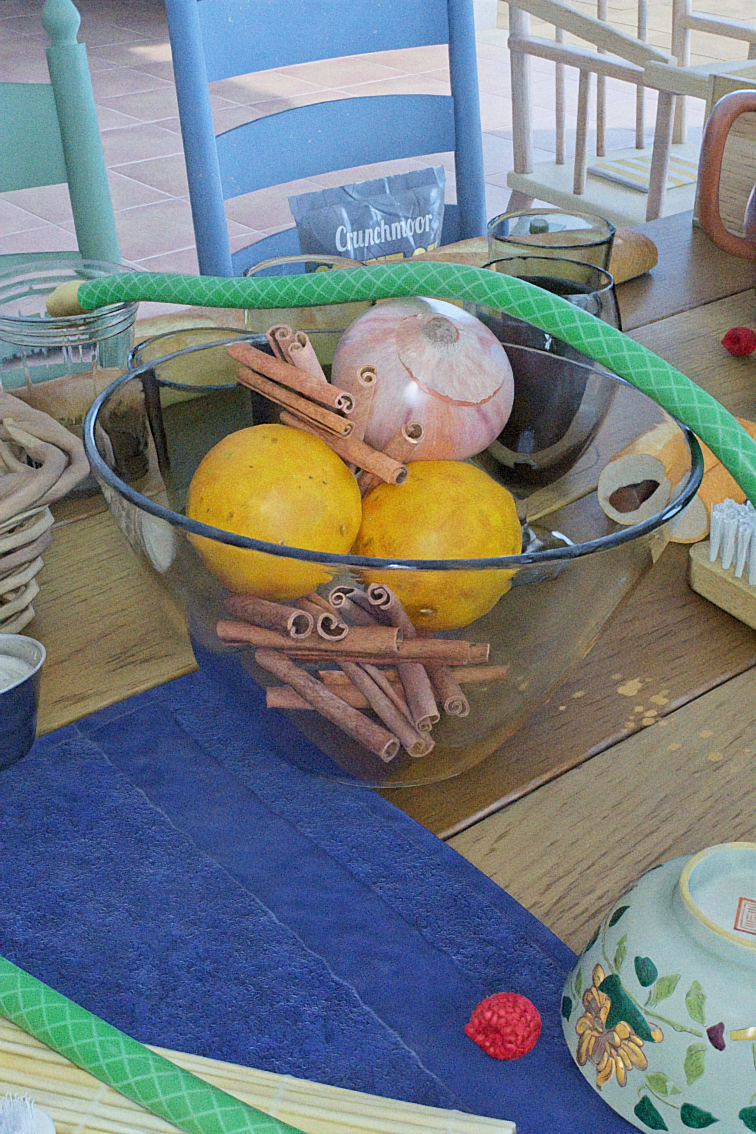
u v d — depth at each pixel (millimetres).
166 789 574
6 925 511
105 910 517
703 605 701
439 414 596
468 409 601
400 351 595
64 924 511
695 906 438
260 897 523
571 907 526
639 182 1989
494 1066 459
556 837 558
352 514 584
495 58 5355
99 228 1168
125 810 564
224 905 520
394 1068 458
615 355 570
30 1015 448
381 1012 478
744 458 550
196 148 1453
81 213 1164
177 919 514
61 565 731
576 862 546
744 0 6392
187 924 512
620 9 6204
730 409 893
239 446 578
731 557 690
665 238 1174
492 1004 456
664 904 452
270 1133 405
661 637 677
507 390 616
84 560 735
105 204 1166
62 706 629
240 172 1514
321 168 1588
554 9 1856
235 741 601
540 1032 471
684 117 2171
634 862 546
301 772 584
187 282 702
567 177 2036
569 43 5597
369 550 594
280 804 567
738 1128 423
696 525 740
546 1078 455
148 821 558
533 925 512
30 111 1129
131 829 554
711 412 555
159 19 5972
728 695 638
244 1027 472
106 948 502
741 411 891
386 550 589
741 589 676
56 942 504
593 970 459
